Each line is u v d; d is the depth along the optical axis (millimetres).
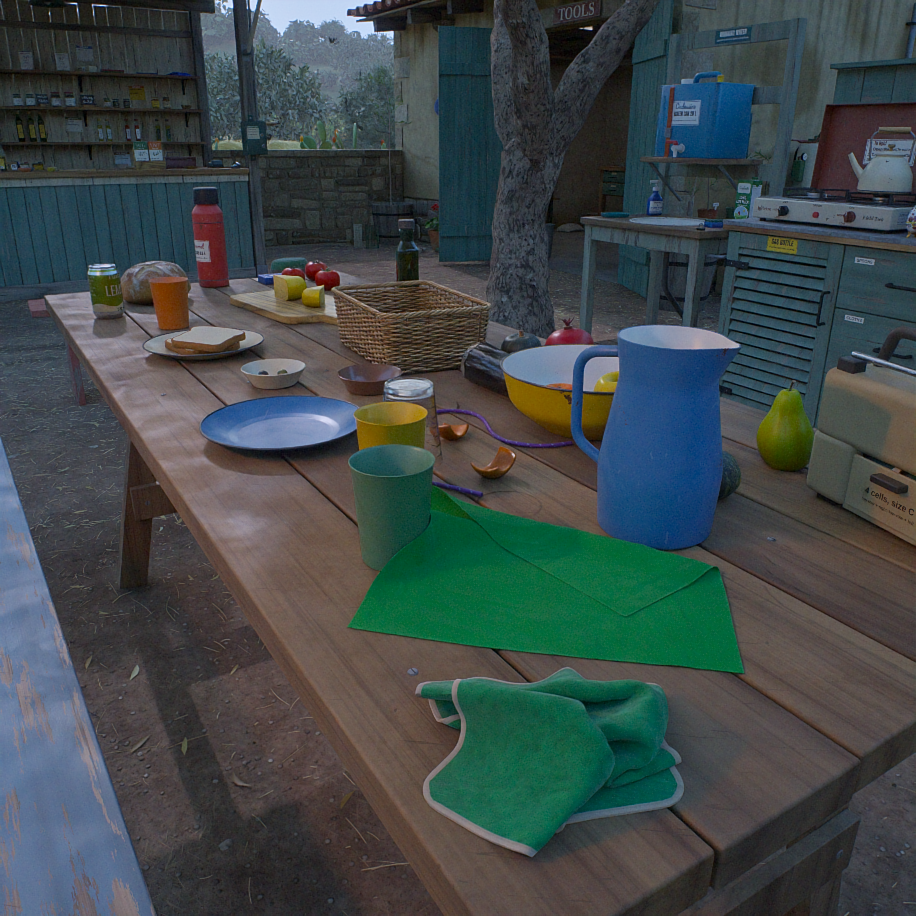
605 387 1080
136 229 6275
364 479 695
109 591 2120
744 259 3027
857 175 2761
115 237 6211
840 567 745
